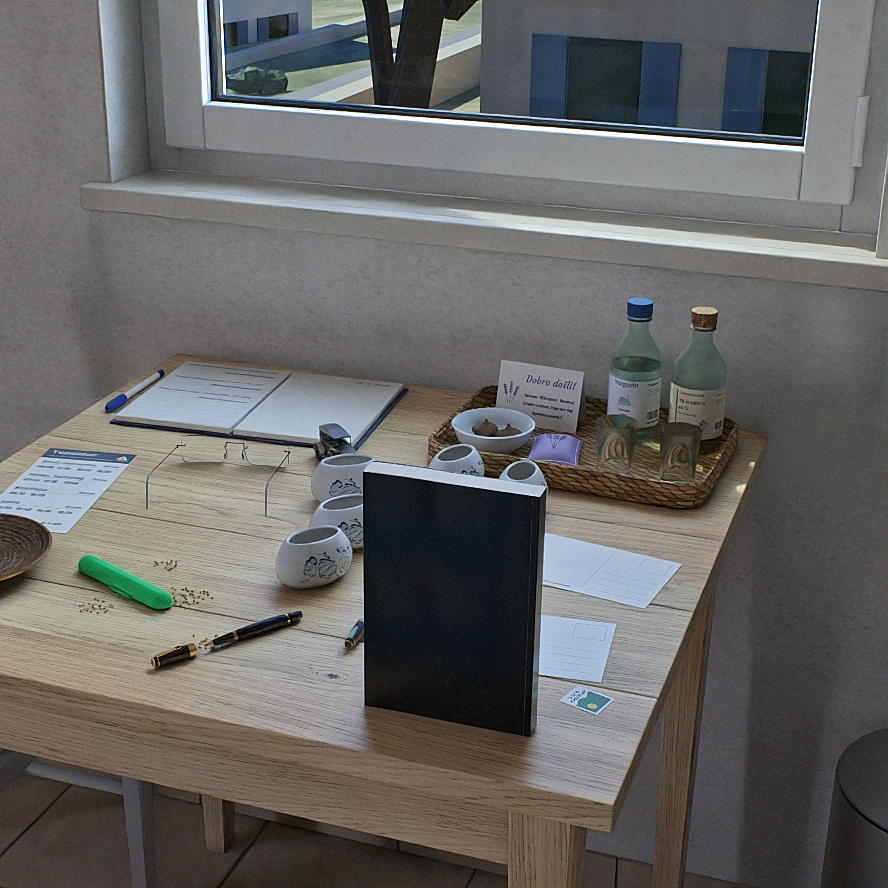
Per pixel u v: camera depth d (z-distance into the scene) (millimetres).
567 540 1543
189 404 1857
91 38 1967
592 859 2154
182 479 1674
